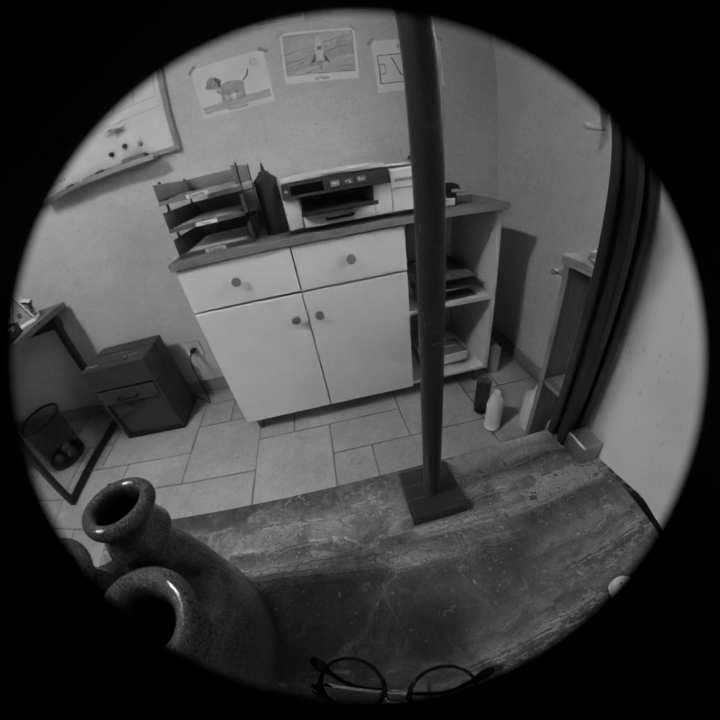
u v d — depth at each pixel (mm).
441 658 207
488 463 353
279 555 298
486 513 304
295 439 1385
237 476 1255
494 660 196
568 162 957
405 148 1270
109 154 1052
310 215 921
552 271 756
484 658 200
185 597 117
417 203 162
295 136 1187
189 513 1128
